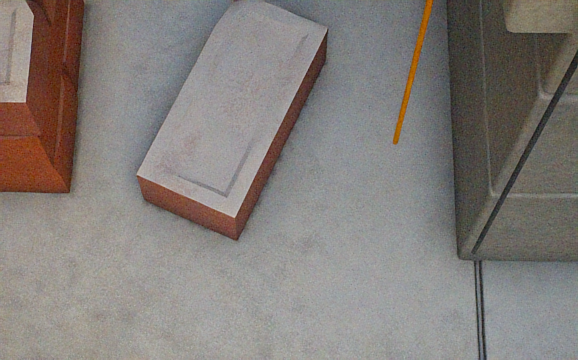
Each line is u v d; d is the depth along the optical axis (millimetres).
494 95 985
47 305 1178
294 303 1176
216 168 1150
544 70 797
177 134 1160
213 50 1189
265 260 1192
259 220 1206
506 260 1182
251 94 1177
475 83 1084
